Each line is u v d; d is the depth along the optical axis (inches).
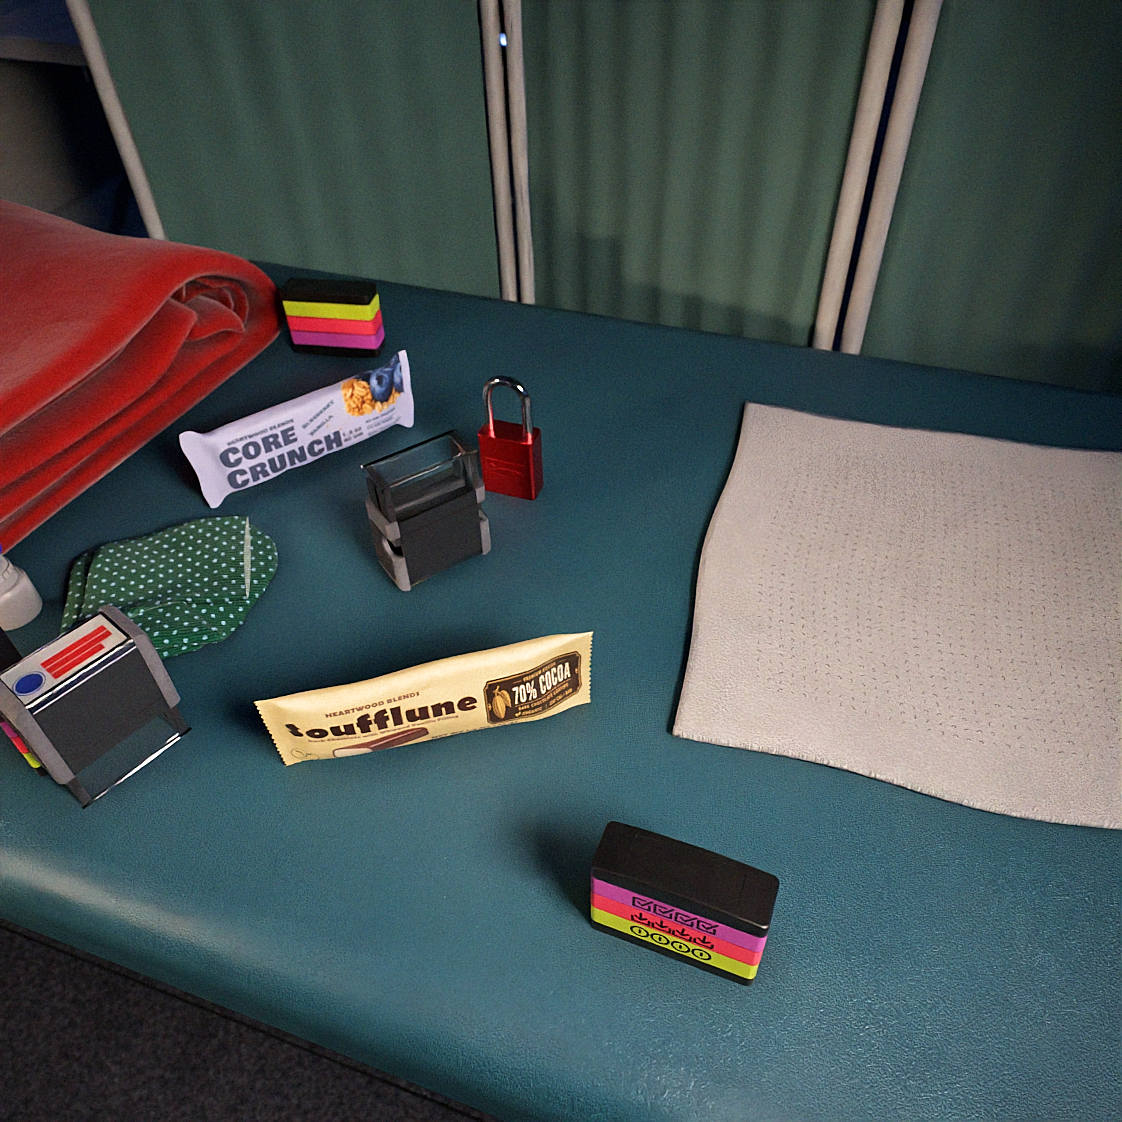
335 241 39.68
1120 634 19.99
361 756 18.36
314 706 16.55
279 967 15.66
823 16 26.15
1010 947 15.35
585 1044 14.47
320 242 39.48
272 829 17.25
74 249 25.77
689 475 24.53
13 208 28.87
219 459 23.11
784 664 19.60
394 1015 15.10
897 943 15.44
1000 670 19.36
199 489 24.60
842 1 25.40
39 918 17.24
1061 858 16.47
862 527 22.66
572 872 16.48
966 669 19.40
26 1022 39.06
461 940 15.65
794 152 28.94
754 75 28.53
